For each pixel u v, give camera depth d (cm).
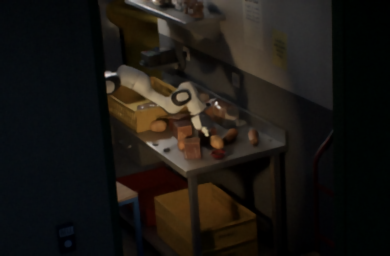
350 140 363.3
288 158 505.1
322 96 460.1
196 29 538.3
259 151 494.3
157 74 689.5
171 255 536.6
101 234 326.9
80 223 321.6
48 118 304.4
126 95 586.9
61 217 317.4
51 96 302.7
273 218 518.6
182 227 519.7
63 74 302.4
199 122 482.9
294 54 475.7
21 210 309.5
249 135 508.2
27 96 298.7
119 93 584.0
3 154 300.6
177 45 607.1
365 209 365.4
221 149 500.8
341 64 366.5
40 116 302.9
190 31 584.1
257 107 524.8
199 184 565.9
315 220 455.3
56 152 309.4
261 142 506.7
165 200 555.9
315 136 474.4
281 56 487.9
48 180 311.0
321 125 466.9
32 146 304.6
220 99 546.5
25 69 295.7
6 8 287.0
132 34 700.0
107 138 316.5
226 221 542.1
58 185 313.3
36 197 310.7
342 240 394.7
